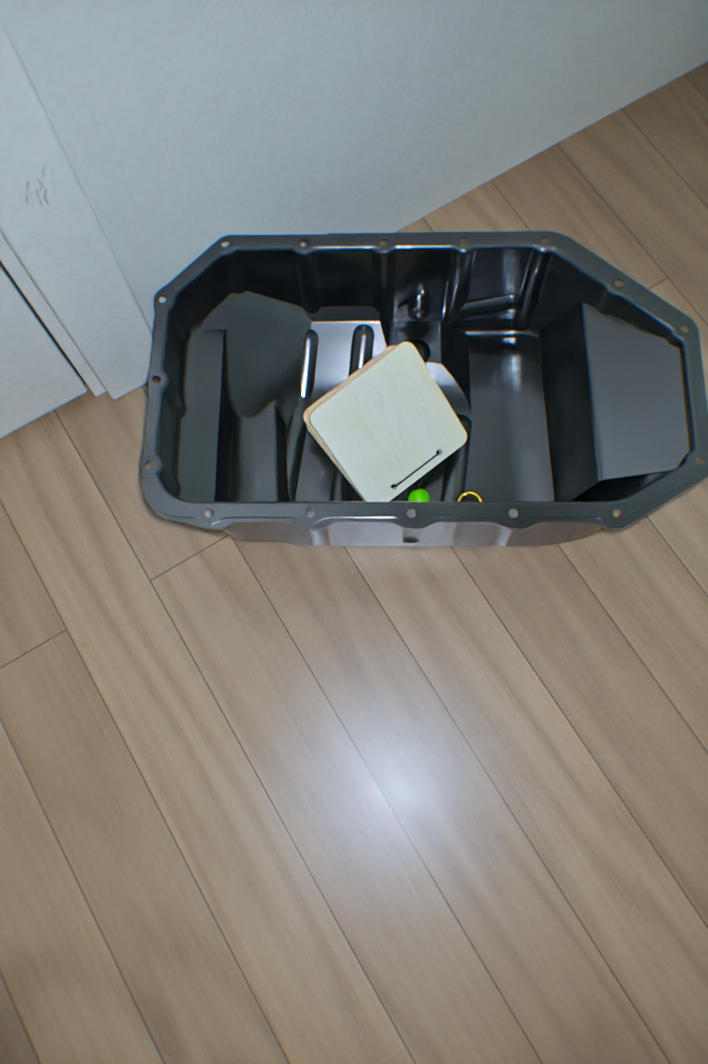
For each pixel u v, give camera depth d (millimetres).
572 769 724
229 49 577
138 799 725
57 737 741
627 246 866
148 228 679
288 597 771
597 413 715
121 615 770
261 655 757
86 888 706
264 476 789
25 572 784
